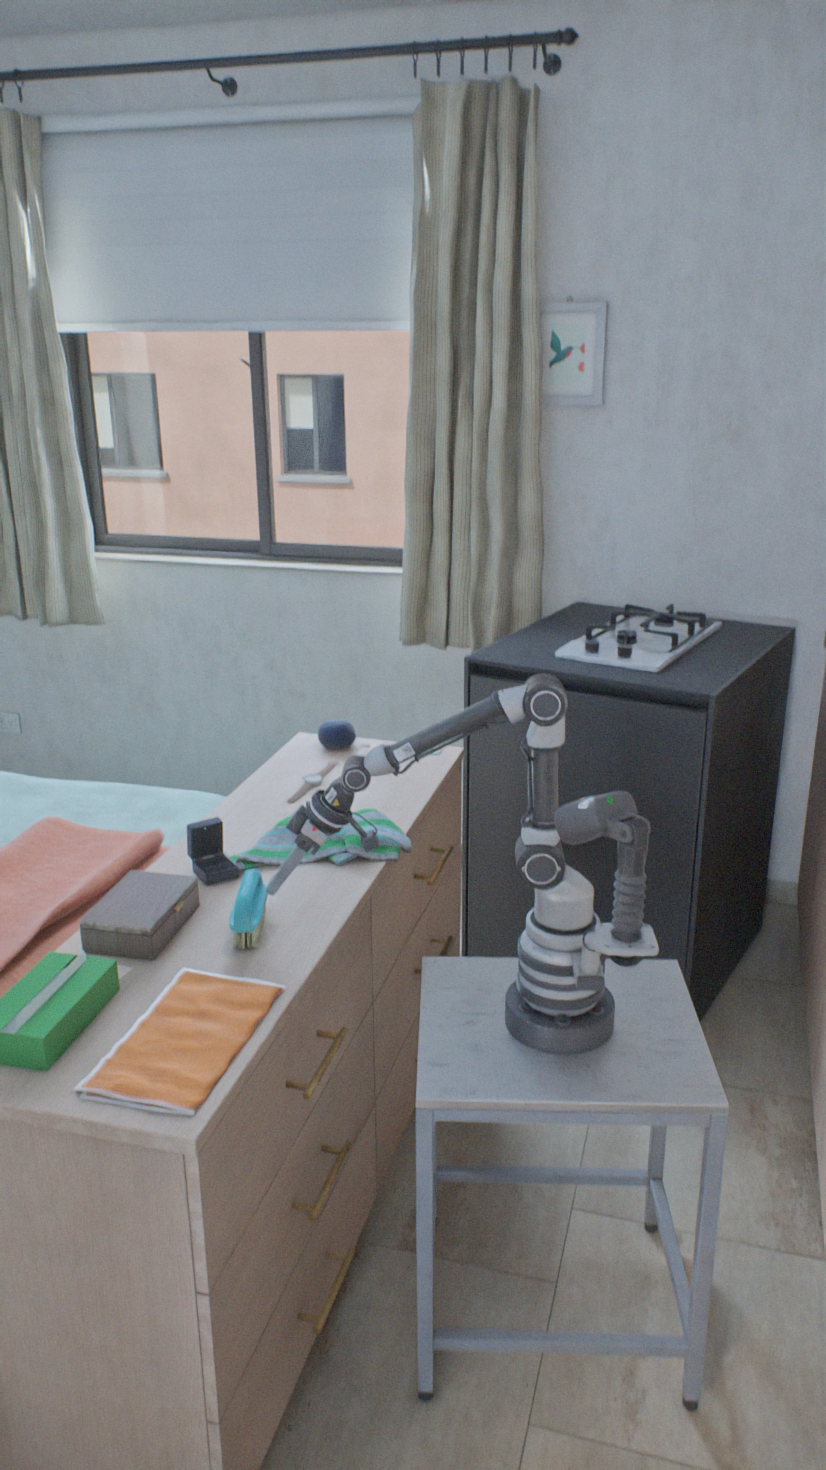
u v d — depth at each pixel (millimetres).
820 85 2744
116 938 1723
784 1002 2957
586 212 2972
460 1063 1752
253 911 1779
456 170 2842
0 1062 1485
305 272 3204
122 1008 1604
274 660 3662
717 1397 1884
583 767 2693
